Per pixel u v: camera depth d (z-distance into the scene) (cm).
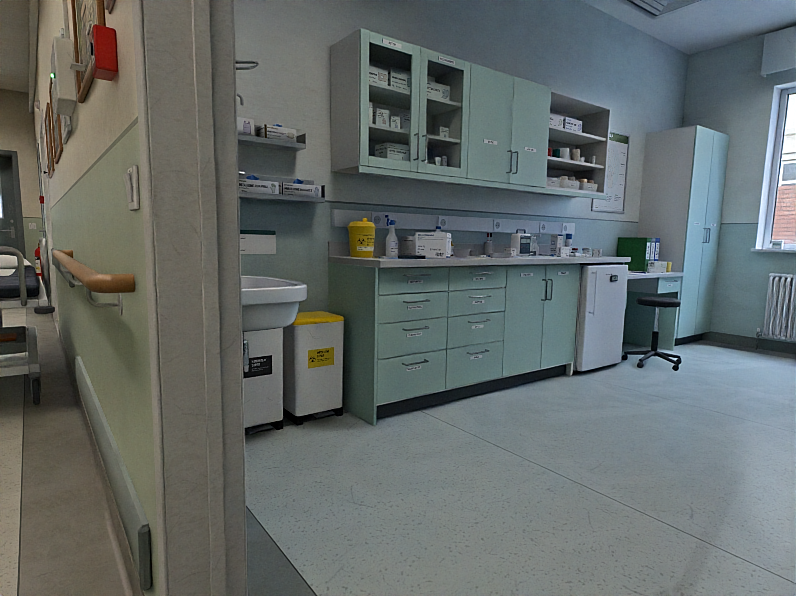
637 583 148.7
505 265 318.5
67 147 245.5
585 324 370.0
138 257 104.6
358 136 267.1
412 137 286.3
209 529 101.8
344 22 288.6
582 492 201.6
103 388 178.8
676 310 468.1
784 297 469.5
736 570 155.9
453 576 149.9
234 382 101.7
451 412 292.0
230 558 105.6
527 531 173.8
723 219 510.5
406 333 275.6
